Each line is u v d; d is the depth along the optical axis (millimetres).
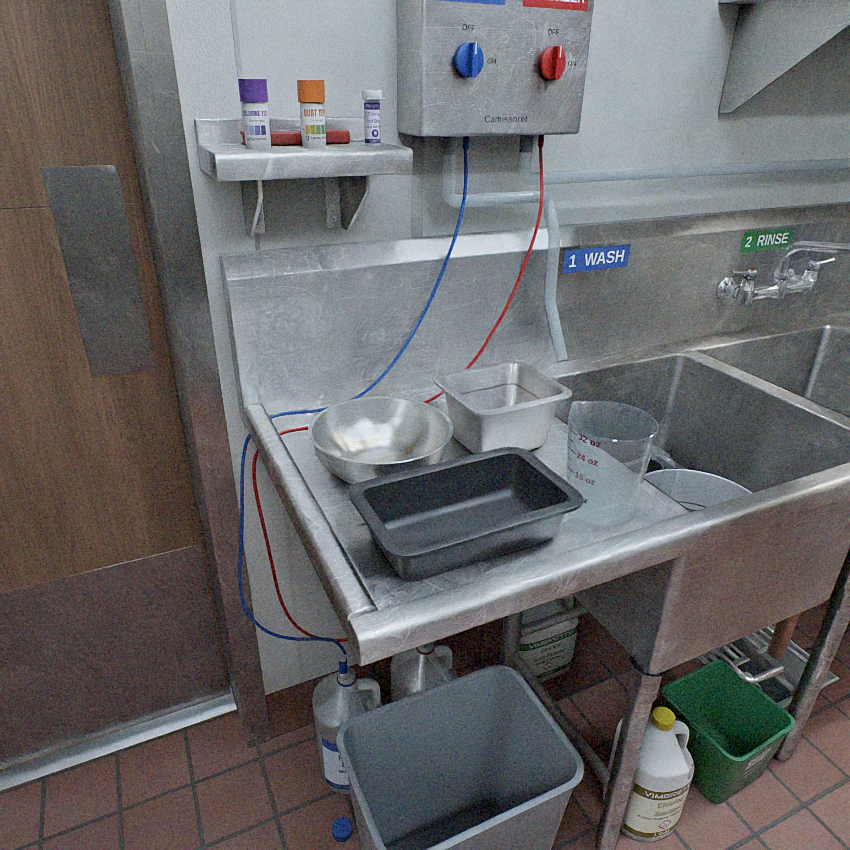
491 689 1299
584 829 1382
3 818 1388
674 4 1188
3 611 1303
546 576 735
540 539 810
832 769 1511
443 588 745
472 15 950
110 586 1380
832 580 1165
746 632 1109
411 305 1161
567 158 1231
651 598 1001
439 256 1147
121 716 1538
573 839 1363
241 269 1019
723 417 1348
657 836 1349
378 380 1166
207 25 903
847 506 1069
